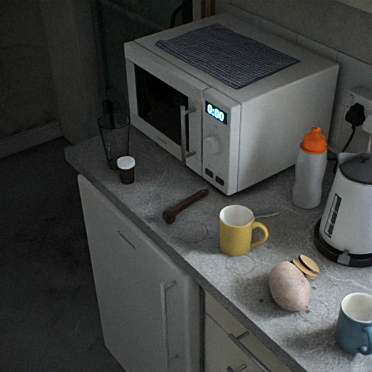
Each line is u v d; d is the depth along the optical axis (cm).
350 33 153.0
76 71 302.6
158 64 157.9
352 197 128.5
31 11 306.0
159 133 172.5
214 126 147.9
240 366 145.2
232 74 151.3
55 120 348.5
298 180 149.9
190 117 155.4
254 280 134.6
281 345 120.5
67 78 315.7
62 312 249.6
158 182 163.8
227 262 139.2
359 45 152.2
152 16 247.3
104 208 170.7
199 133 154.9
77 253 277.1
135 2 253.6
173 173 166.9
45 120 344.5
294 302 123.6
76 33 285.0
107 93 303.6
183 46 164.8
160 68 157.8
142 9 251.4
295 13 165.6
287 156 162.3
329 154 172.4
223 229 136.6
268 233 146.7
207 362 164.3
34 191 314.5
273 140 154.9
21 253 278.0
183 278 146.0
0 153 337.0
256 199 157.1
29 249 279.9
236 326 141.4
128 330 198.1
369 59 151.4
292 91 149.3
